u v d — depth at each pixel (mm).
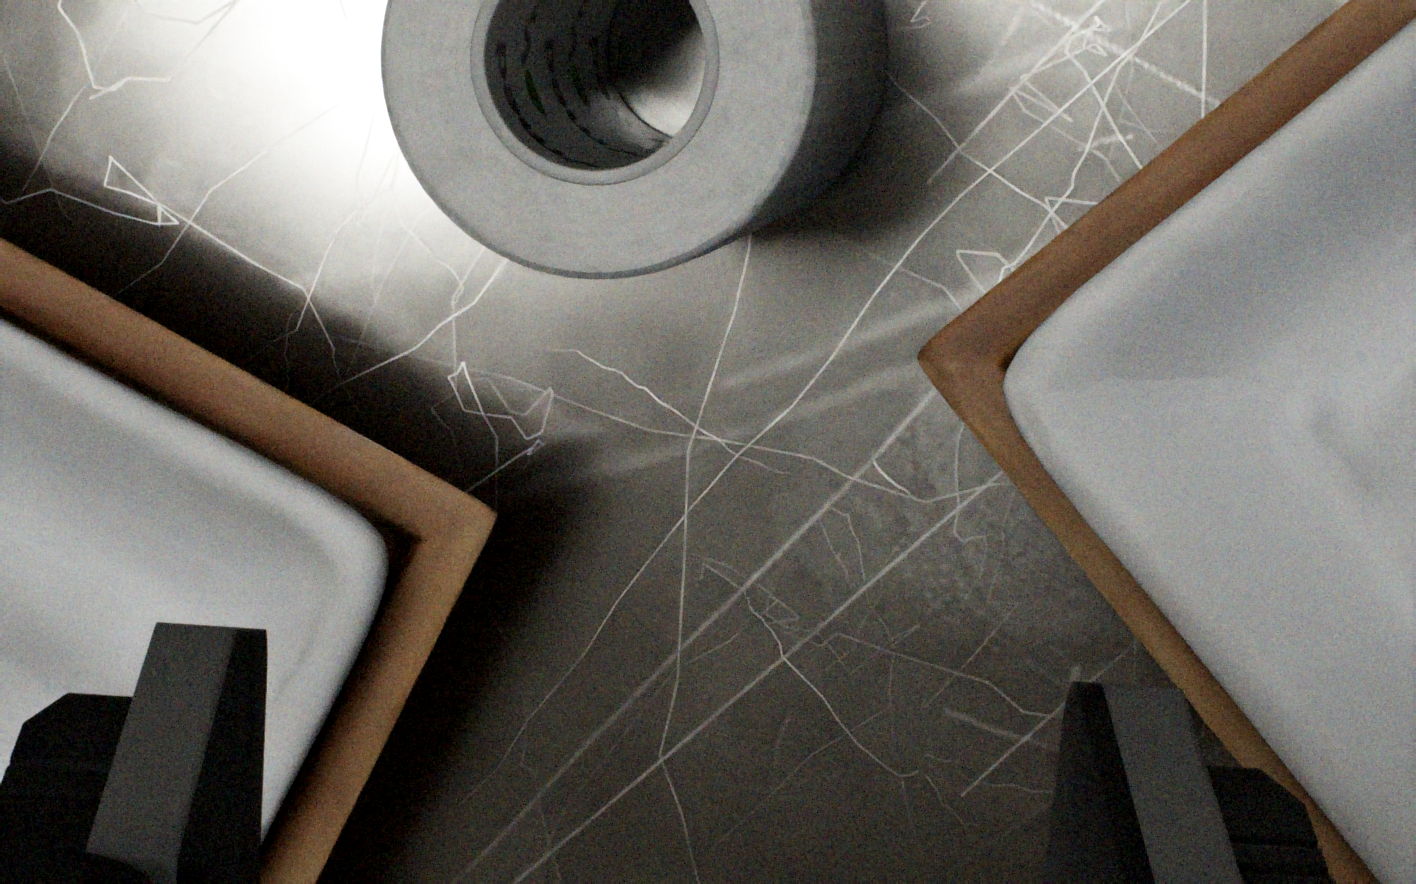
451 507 446
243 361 485
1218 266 421
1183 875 223
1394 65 412
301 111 481
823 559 477
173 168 484
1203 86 465
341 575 435
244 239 483
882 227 472
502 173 401
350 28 479
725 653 480
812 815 481
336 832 452
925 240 471
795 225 473
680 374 477
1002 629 475
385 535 451
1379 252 440
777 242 474
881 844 480
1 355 438
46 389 437
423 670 486
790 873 482
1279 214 419
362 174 480
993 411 435
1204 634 422
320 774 452
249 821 245
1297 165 415
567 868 486
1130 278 419
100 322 449
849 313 474
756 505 478
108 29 483
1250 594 425
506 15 407
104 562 467
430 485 446
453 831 488
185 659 241
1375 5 425
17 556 466
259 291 484
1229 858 225
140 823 219
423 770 487
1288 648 425
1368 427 441
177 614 466
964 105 469
